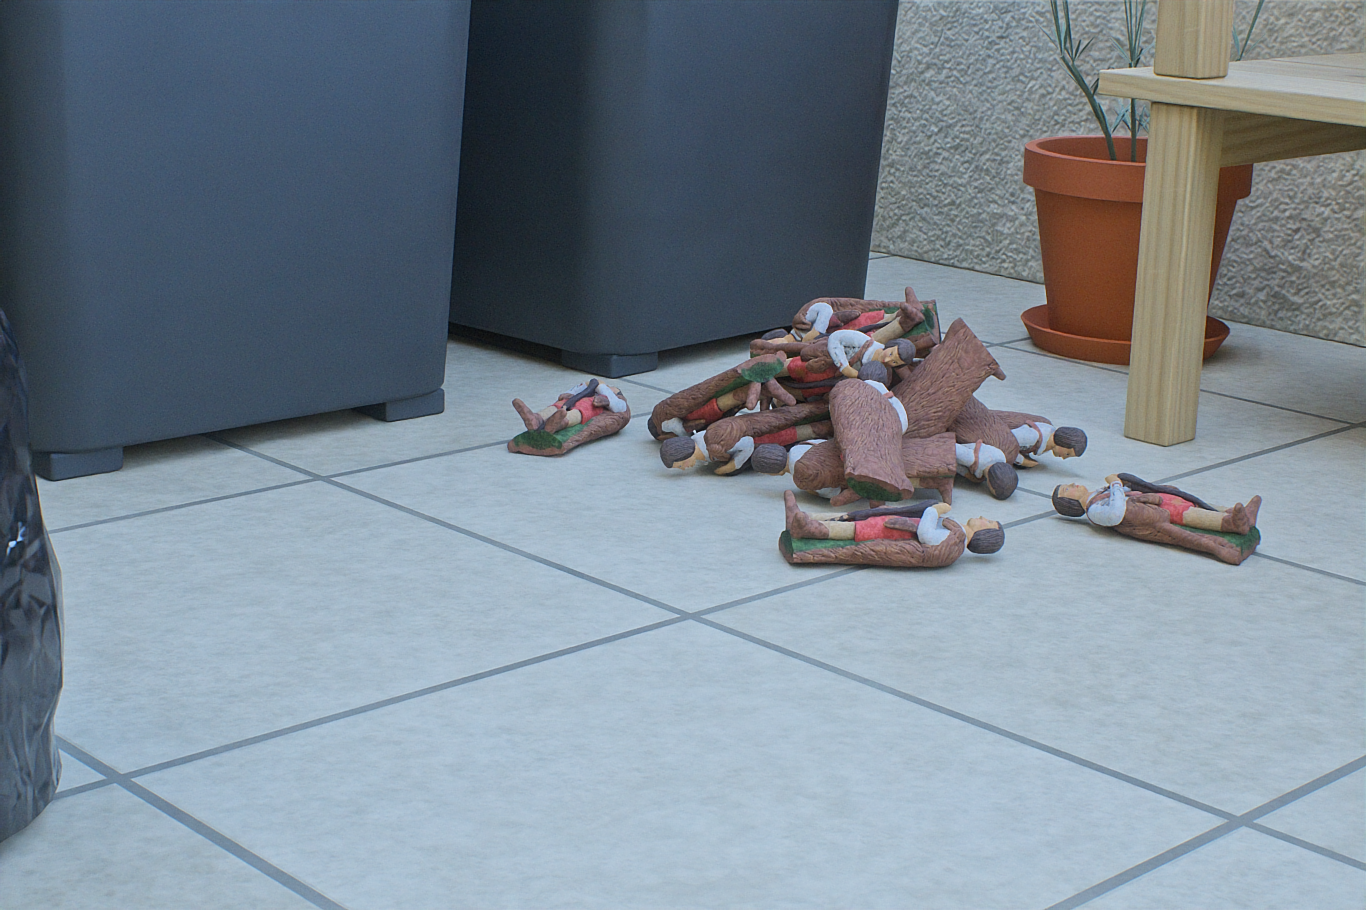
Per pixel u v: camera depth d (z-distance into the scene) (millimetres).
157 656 1300
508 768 1158
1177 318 1811
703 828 1093
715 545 1542
